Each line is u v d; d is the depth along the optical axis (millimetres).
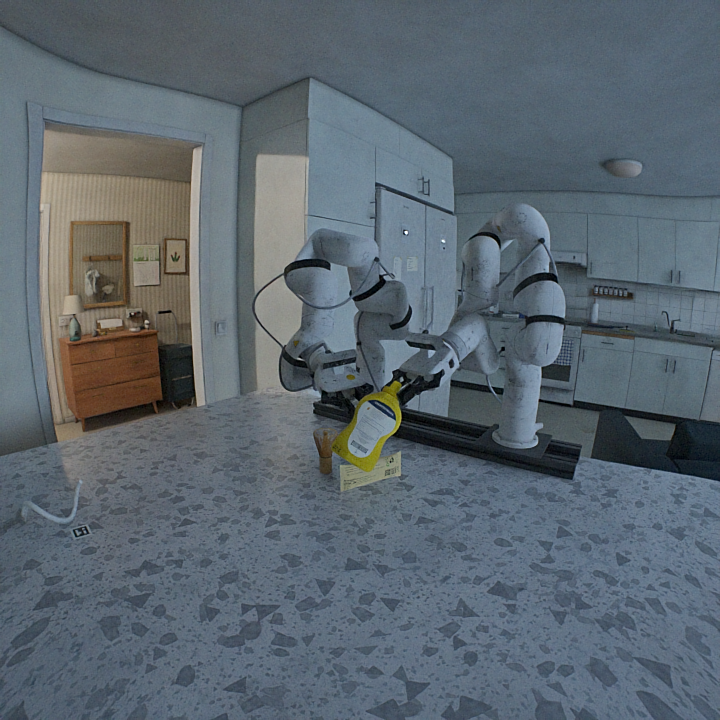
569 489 797
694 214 2924
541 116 2023
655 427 3169
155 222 3710
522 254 883
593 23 1085
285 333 2132
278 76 1749
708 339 3137
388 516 740
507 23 1151
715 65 1272
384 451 1045
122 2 1023
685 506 637
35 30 1136
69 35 1151
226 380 2379
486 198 4393
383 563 600
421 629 450
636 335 3347
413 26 1261
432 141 2791
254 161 2109
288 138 1925
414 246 2716
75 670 330
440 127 2478
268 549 628
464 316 935
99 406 3086
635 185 3003
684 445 1135
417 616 476
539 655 371
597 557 547
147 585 494
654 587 445
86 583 462
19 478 720
